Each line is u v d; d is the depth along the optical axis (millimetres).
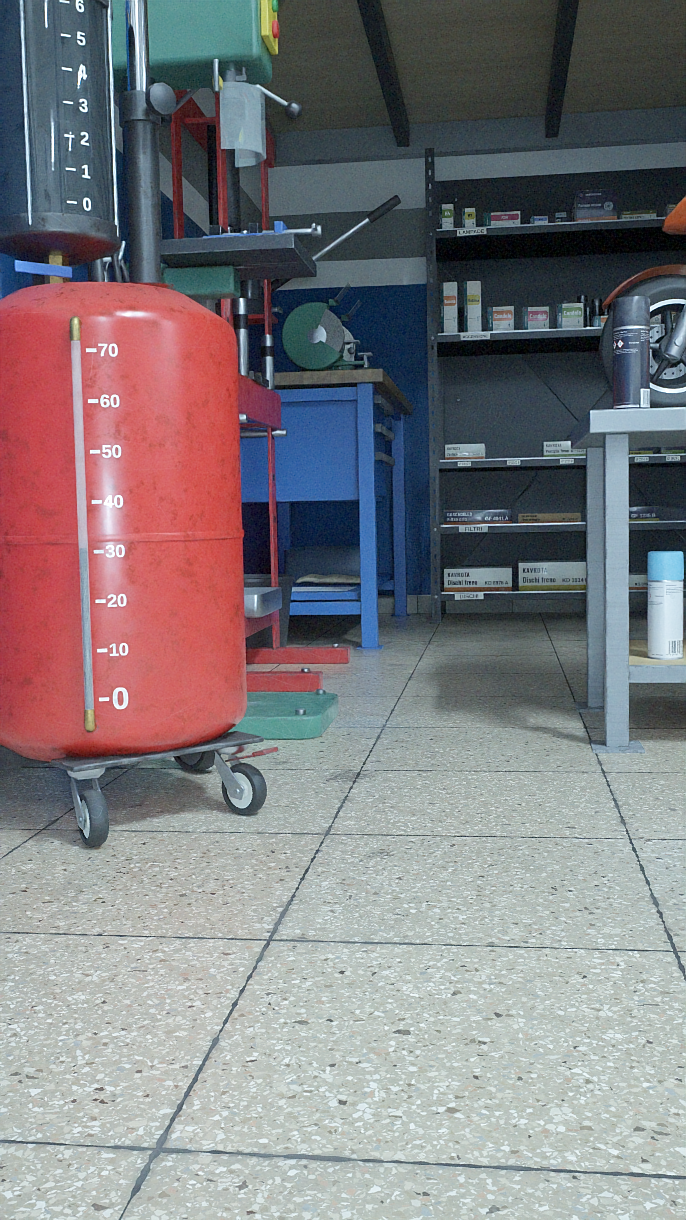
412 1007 1032
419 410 5019
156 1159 795
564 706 2598
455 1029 986
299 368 5072
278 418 3407
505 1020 1001
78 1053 956
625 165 4827
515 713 2521
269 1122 841
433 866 1442
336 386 3806
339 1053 946
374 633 3779
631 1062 921
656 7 3778
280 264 2360
